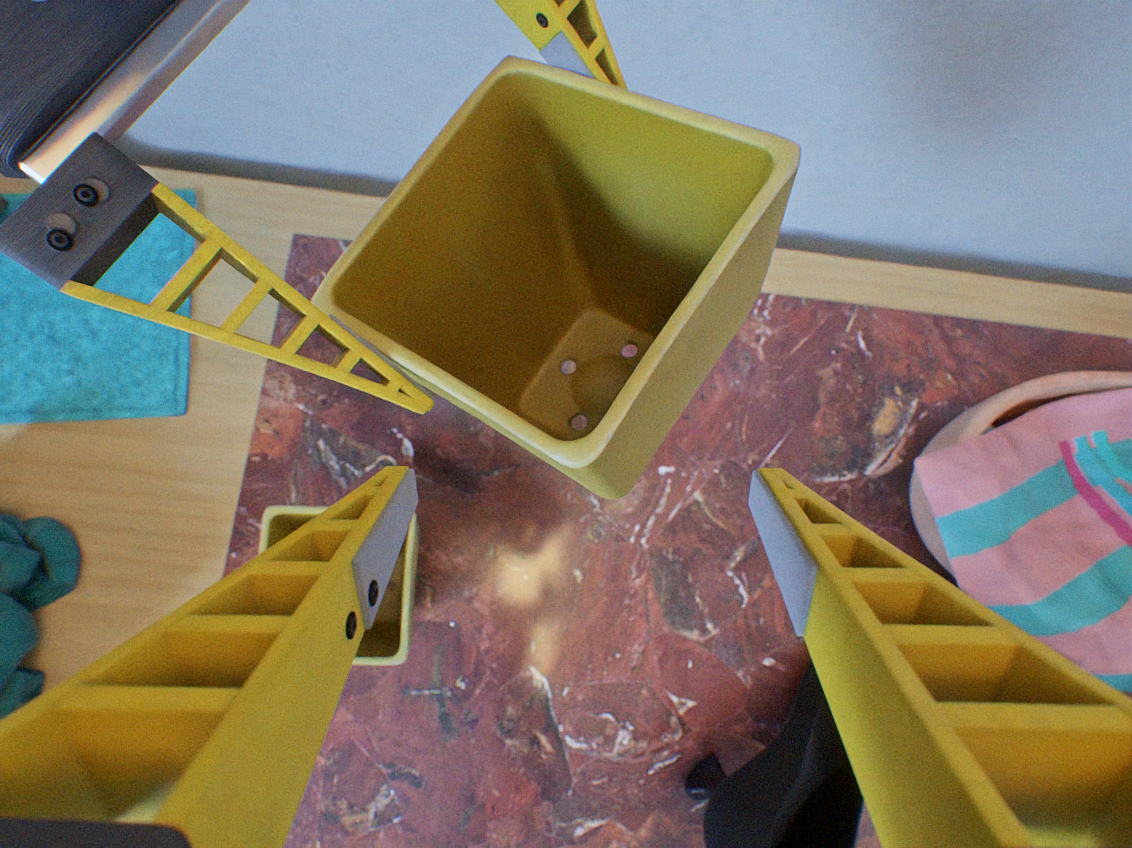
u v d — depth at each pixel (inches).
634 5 14.05
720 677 17.73
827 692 3.07
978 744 2.25
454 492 18.26
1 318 18.26
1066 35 13.74
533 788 16.78
